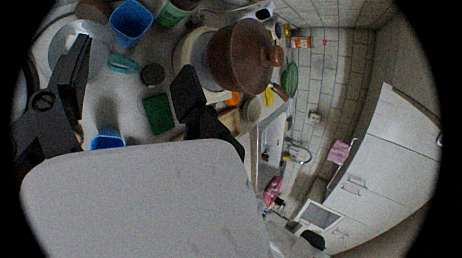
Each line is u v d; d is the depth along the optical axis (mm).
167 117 314
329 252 1040
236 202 54
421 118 199
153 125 292
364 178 542
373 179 491
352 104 662
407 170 299
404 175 317
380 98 350
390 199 404
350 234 729
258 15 302
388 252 330
